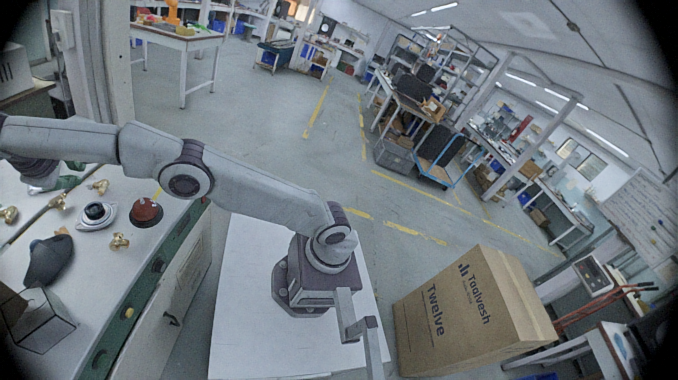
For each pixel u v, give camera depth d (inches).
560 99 124.21
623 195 41.10
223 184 11.01
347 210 77.97
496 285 31.38
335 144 111.38
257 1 250.22
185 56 68.96
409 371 40.92
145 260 15.75
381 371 13.05
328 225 16.77
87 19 11.39
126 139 7.57
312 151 97.55
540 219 167.51
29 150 5.61
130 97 18.66
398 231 80.80
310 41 177.72
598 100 76.26
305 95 150.00
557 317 81.58
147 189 20.27
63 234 12.81
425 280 67.93
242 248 28.46
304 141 101.29
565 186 165.45
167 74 100.00
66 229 13.66
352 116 154.87
